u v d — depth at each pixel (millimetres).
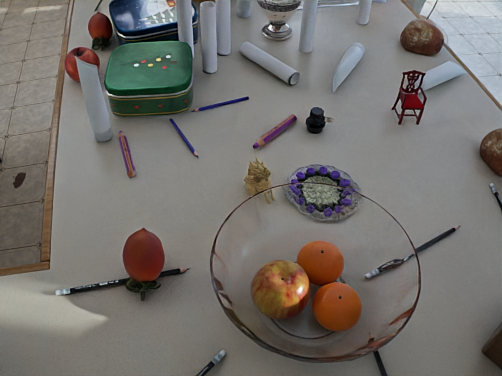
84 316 599
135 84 832
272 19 1026
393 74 984
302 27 990
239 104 901
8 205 1879
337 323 552
